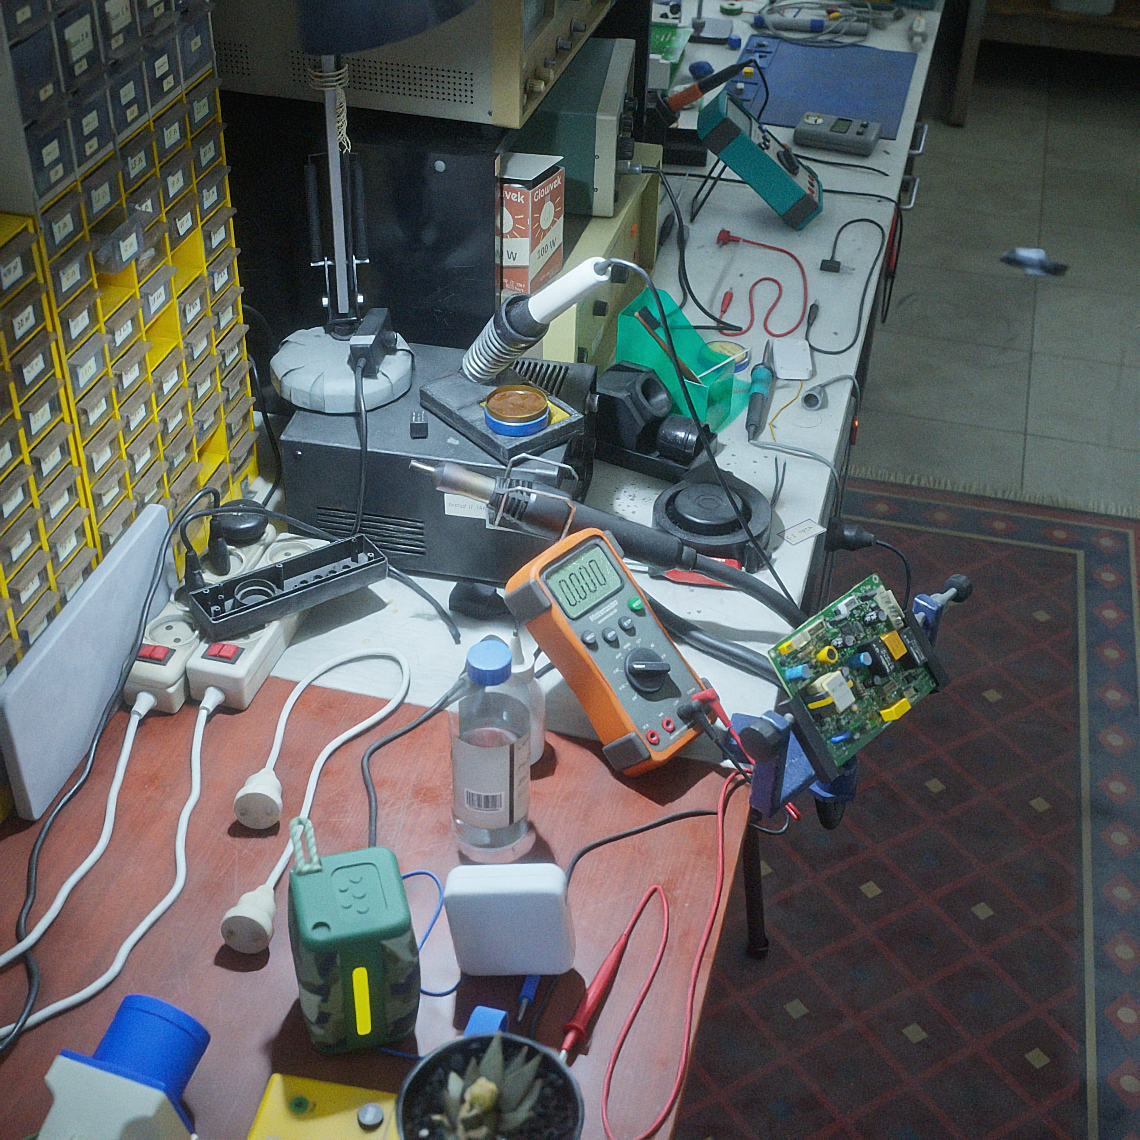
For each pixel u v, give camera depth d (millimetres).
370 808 1265
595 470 1652
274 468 1640
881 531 2909
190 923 1177
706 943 1174
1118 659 2645
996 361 3408
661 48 2482
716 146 2030
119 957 1143
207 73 1366
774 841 2309
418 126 1542
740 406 1756
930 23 2736
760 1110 1961
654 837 1255
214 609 1352
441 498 1443
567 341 1600
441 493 1440
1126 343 3483
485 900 1096
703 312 1842
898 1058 2025
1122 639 2685
